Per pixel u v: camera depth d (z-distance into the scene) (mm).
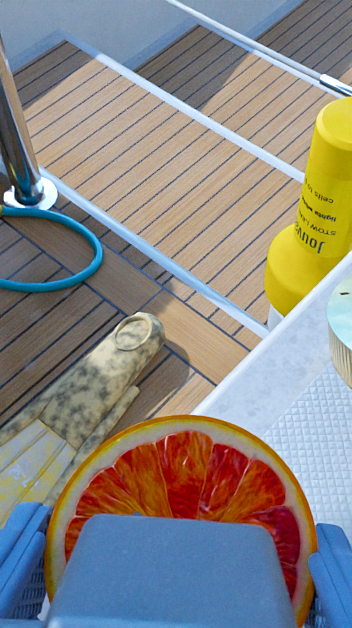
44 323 1191
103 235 1301
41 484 1021
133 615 84
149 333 1083
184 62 2375
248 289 1527
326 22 2880
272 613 86
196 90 2294
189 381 1119
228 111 2233
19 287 1218
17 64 1997
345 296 387
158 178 1728
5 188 1374
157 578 93
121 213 1665
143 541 104
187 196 1691
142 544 103
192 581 93
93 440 1041
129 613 84
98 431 1047
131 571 94
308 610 179
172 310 1199
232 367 1131
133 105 1884
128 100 1895
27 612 176
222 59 2378
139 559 98
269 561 101
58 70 1971
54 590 182
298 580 181
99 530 107
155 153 1778
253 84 2302
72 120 1855
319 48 2791
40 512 194
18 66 1992
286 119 2203
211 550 102
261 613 86
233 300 1511
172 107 1875
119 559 98
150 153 1779
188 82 2317
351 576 166
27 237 1302
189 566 97
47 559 184
